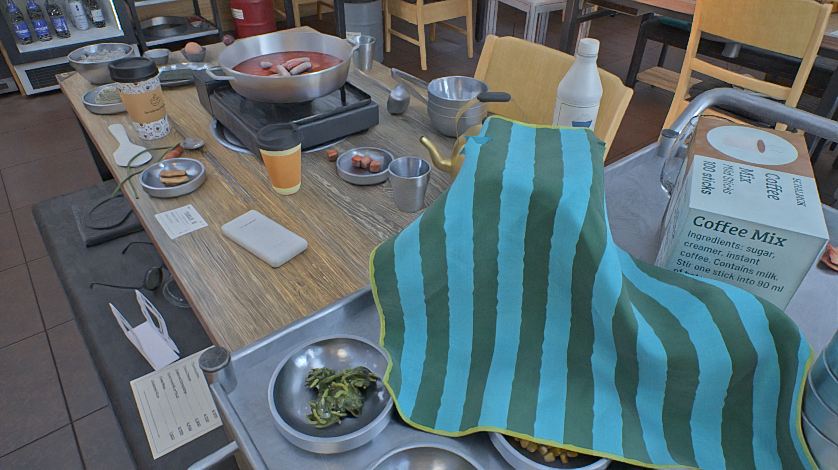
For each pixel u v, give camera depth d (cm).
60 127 271.6
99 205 137.5
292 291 75.9
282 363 47.3
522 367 47.0
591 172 42.9
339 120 108.3
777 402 41.2
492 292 48.2
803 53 170.8
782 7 166.1
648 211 71.0
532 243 44.5
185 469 83.7
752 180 49.1
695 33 196.6
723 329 40.5
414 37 393.7
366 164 101.2
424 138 92.4
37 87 296.8
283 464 42.4
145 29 340.5
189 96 129.4
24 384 147.8
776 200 46.5
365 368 48.5
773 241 44.2
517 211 42.9
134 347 103.1
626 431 42.4
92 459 130.7
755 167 51.0
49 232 131.7
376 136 114.0
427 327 51.4
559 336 48.8
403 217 90.5
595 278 41.5
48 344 159.2
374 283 47.0
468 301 48.9
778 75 243.1
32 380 148.9
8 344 159.0
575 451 40.9
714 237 46.2
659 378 42.8
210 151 107.9
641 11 239.9
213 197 94.7
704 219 45.7
